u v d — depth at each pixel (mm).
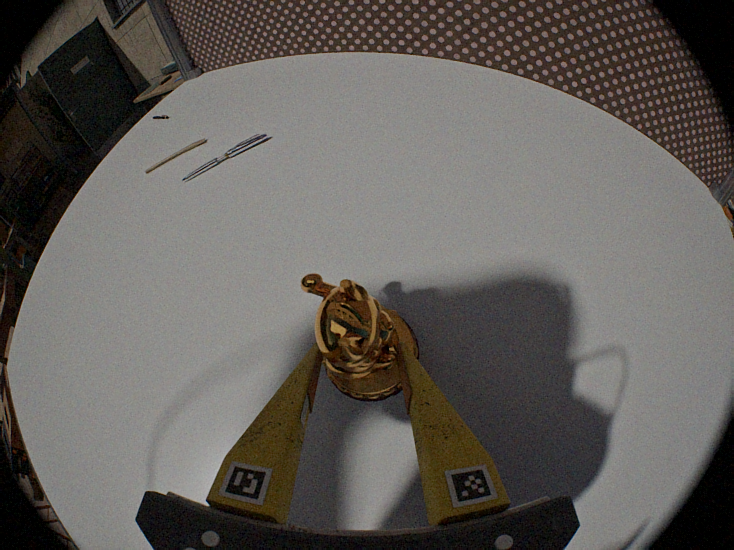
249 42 577
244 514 60
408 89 409
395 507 156
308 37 534
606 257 223
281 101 444
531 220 257
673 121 231
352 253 264
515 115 351
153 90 1180
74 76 1342
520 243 246
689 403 111
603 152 300
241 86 536
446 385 198
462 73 436
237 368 225
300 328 236
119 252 326
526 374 190
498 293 226
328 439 189
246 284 264
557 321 205
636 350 170
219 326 246
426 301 233
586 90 358
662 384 142
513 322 212
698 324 148
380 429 189
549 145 312
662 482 80
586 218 249
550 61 356
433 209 277
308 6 443
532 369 191
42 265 392
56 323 286
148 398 216
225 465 74
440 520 58
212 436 196
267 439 91
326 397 206
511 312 217
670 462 88
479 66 455
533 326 207
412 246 260
